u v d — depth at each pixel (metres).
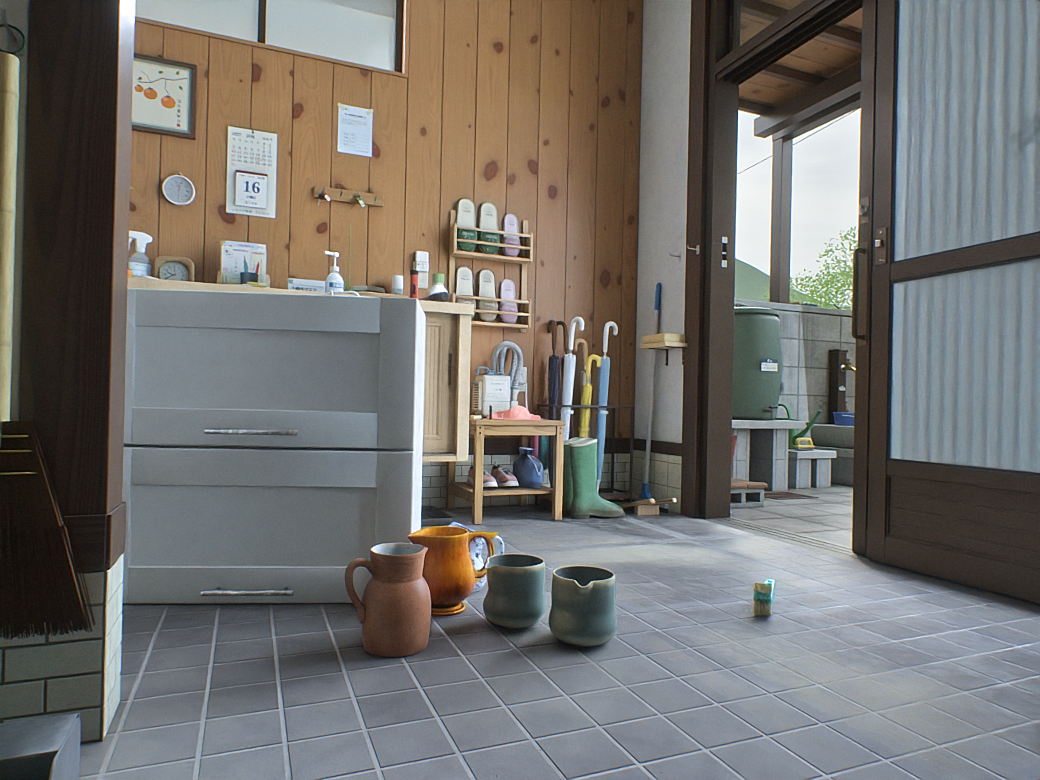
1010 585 1.792
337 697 1.123
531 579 1.461
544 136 3.291
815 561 2.196
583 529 2.661
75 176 0.950
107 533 0.966
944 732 1.048
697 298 3.004
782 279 4.691
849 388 4.926
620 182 3.460
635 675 1.242
